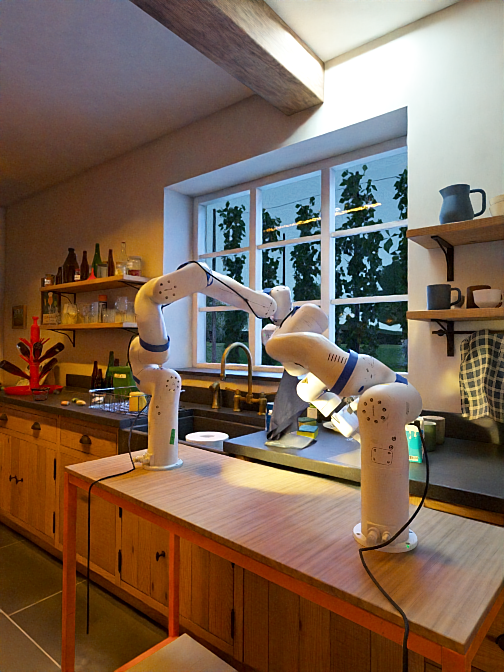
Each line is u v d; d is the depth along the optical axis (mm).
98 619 1984
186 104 2485
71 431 2372
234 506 1048
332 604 711
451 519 979
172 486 1189
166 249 2858
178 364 2932
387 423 836
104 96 2409
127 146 3027
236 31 1619
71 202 3594
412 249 1820
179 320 2942
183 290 1295
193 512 1010
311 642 1405
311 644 1405
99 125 2734
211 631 1685
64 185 3672
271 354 1051
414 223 1817
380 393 847
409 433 1349
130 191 3079
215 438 1873
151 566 1921
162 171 2860
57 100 2452
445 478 1189
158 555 1841
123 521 2058
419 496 1200
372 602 665
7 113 2596
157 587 1893
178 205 2942
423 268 1790
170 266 2883
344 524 949
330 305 2363
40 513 2578
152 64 2127
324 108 2099
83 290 3318
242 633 1588
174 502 1072
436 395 1748
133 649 1793
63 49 2022
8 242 4361
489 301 1430
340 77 2048
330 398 1415
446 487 1124
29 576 2341
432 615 634
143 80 2258
